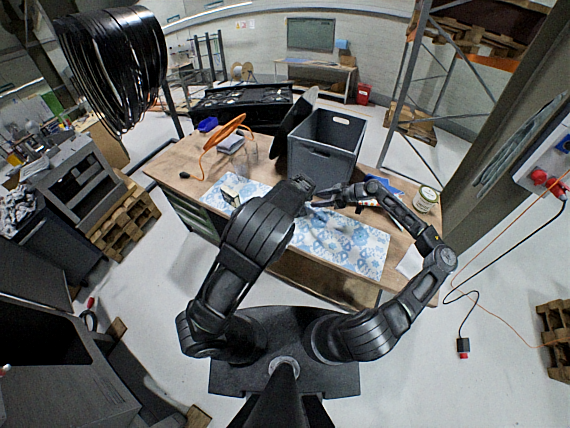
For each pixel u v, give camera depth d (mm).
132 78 1331
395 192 1028
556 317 904
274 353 482
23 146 867
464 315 1253
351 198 693
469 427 668
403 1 2209
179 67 5219
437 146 3132
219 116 1866
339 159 773
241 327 449
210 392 393
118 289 1441
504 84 2184
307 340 480
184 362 1124
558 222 1868
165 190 1281
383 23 2737
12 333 449
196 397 959
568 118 362
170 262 1676
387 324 352
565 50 385
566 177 461
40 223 819
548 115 451
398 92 3760
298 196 365
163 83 1923
